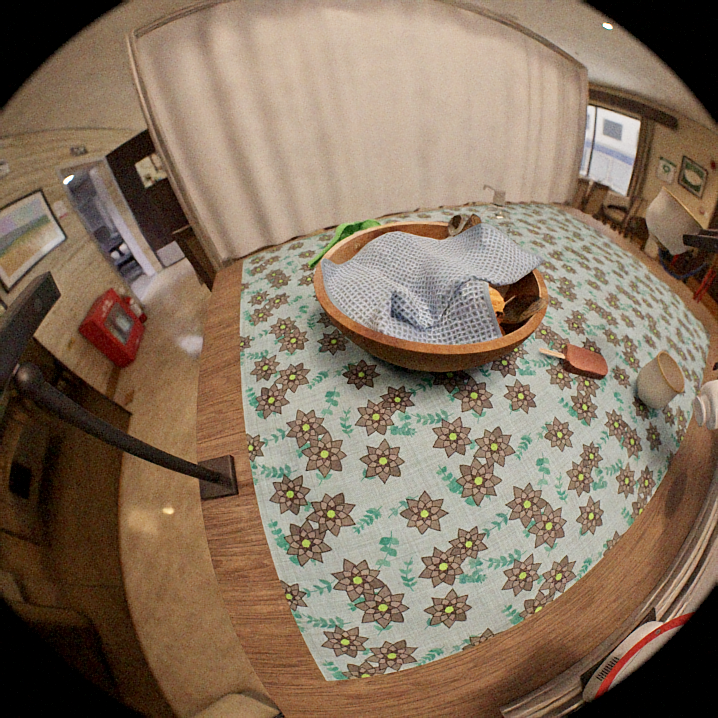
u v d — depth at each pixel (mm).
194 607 527
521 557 167
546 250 526
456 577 172
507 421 279
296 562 206
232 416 344
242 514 249
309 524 237
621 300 374
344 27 197
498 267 299
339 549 214
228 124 376
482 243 321
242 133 406
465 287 280
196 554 728
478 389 316
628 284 407
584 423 246
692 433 138
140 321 1869
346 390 347
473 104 452
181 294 2199
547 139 549
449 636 120
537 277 297
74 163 795
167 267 2913
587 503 178
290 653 118
